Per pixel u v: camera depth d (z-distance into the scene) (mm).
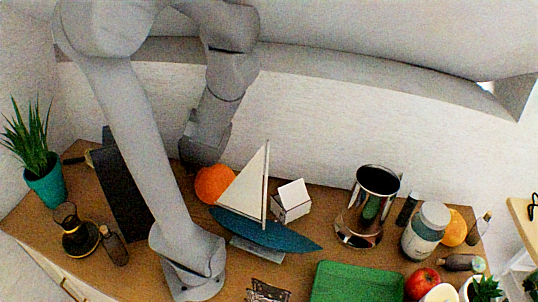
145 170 268
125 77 220
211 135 503
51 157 569
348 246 543
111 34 158
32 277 569
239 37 347
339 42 644
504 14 267
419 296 414
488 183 592
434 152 583
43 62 589
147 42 730
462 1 285
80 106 721
